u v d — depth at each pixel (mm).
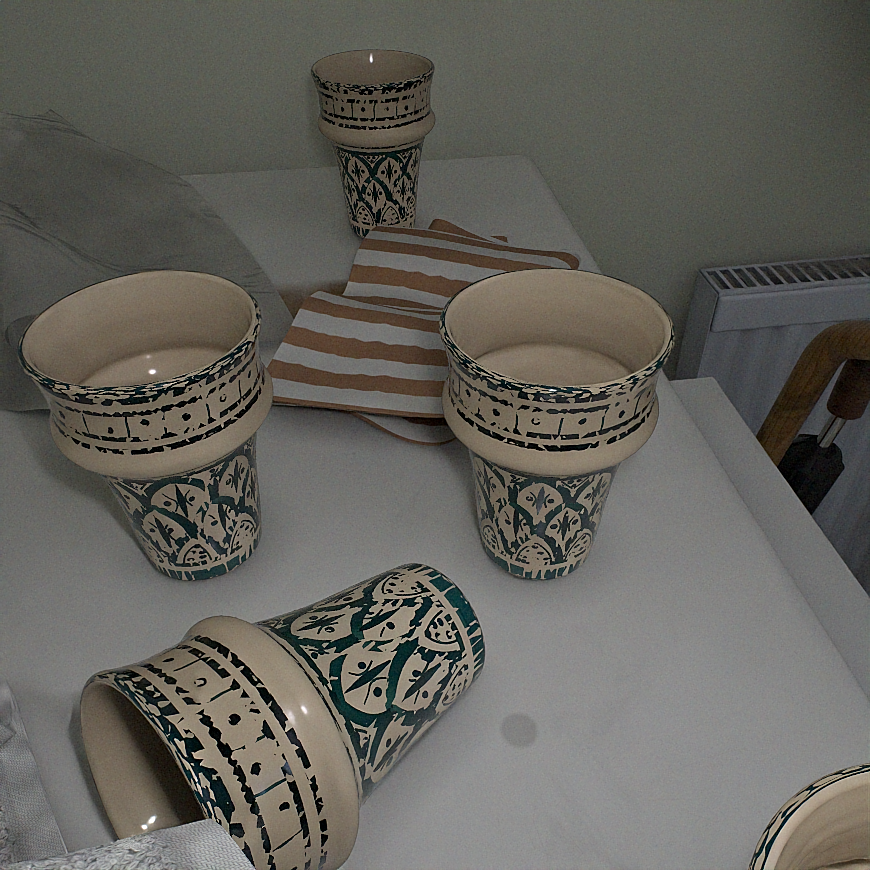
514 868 240
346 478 374
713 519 350
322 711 204
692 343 869
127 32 662
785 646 299
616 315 295
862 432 948
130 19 656
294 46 683
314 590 323
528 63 717
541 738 272
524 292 302
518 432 259
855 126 796
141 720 238
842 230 868
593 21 702
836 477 615
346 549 340
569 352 319
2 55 661
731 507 356
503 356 318
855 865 169
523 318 308
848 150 811
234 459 291
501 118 744
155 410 253
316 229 583
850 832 153
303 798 197
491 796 257
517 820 251
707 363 858
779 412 552
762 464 405
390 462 383
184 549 308
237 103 706
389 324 425
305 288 516
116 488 288
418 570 268
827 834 150
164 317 310
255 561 335
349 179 539
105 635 308
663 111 760
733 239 857
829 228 865
